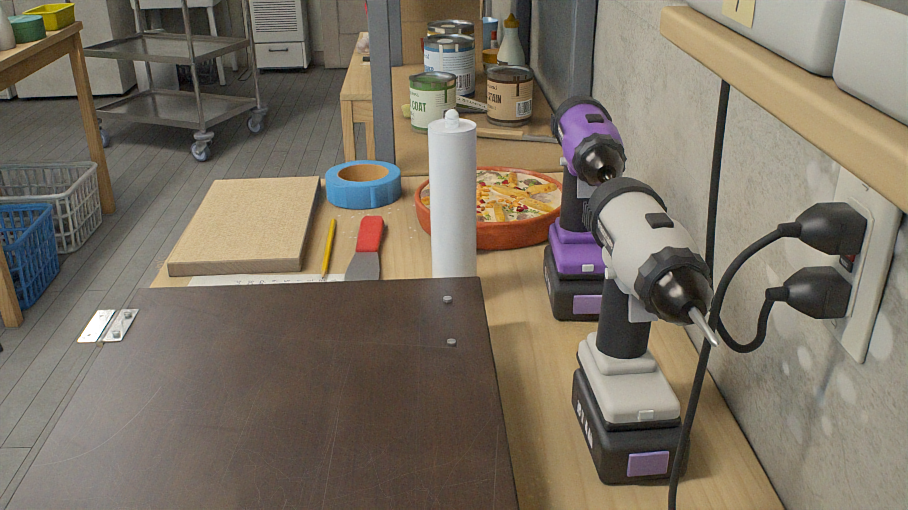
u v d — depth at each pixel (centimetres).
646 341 66.0
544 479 64.1
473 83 171.9
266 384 64.4
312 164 390.7
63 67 497.5
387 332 71.3
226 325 72.7
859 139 21.6
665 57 89.2
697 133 79.2
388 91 126.6
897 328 45.7
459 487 53.6
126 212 340.6
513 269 96.9
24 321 259.7
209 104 424.1
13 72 259.4
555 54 162.4
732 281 71.4
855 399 50.9
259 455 56.7
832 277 50.1
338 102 490.0
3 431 208.6
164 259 299.5
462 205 83.6
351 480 54.3
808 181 56.4
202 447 57.5
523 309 88.3
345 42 560.0
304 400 62.5
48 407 218.0
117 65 498.7
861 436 50.1
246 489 53.6
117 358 68.0
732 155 70.3
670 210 89.0
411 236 105.7
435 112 148.5
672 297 51.3
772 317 63.2
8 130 451.9
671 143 87.4
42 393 223.8
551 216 102.0
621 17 108.3
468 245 86.1
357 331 71.5
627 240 56.6
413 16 213.7
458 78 168.1
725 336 55.4
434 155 81.7
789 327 60.2
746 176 67.3
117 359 67.9
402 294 77.5
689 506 61.1
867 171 21.2
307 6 564.1
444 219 84.3
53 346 245.9
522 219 101.3
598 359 66.6
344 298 76.9
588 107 83.6
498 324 85.5
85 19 485.0
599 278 85.0
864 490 49.7
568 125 81.9
